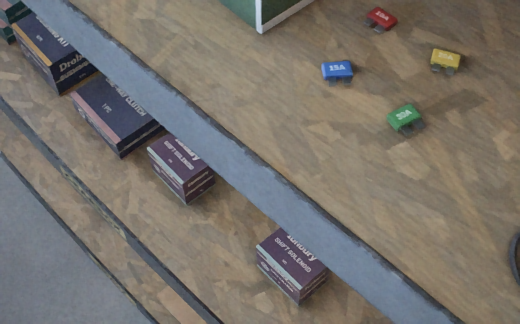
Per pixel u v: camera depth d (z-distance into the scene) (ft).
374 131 1.321
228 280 2.610
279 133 1.319
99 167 2.927
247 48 1.455
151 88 1.456
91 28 1.510
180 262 2.657
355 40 1.469
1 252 4.618
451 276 1.136
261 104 1.362
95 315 4.349
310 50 1.451
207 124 1.343
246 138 1.312
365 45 1.460
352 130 1.323
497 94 1.378
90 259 4.594
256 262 2.656
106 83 3.042
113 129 2.886
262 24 1.455
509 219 1.201
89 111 2.946
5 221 4.769
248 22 1.491
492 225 1.194
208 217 2.778
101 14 1.526
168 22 1.506
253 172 1.319
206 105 1.362
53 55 3.019
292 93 1.379
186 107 1.370
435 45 1.461
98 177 2.896
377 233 1.188
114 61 1.530
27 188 4.939
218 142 1.359
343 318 2.514
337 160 1.281
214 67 1.423
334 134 1.317
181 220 2.770
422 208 1.217
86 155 2.965
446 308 1.102
